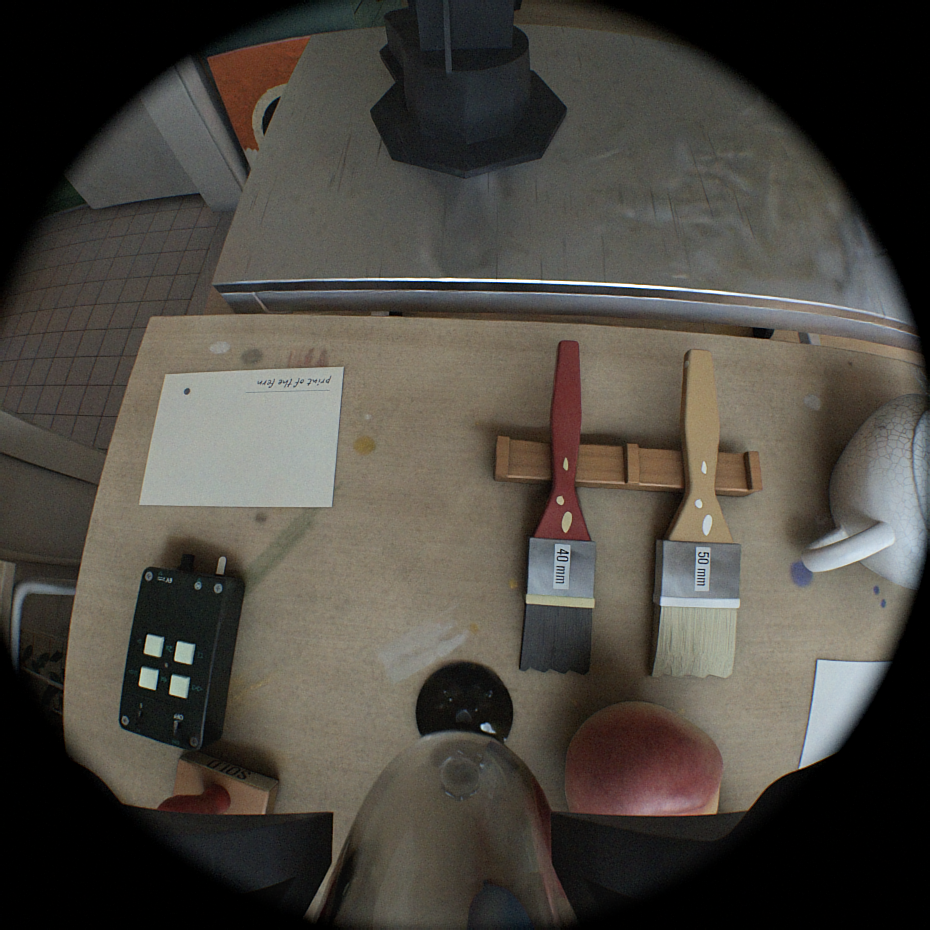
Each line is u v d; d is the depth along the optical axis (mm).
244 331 324
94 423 1166
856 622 240
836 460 272
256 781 222
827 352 296
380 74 467
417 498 280
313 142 434
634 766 170
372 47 489
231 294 399
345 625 260
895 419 209
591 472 263
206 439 299
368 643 256
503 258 373
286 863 55
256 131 1134
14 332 1304
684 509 247
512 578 263
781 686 234
